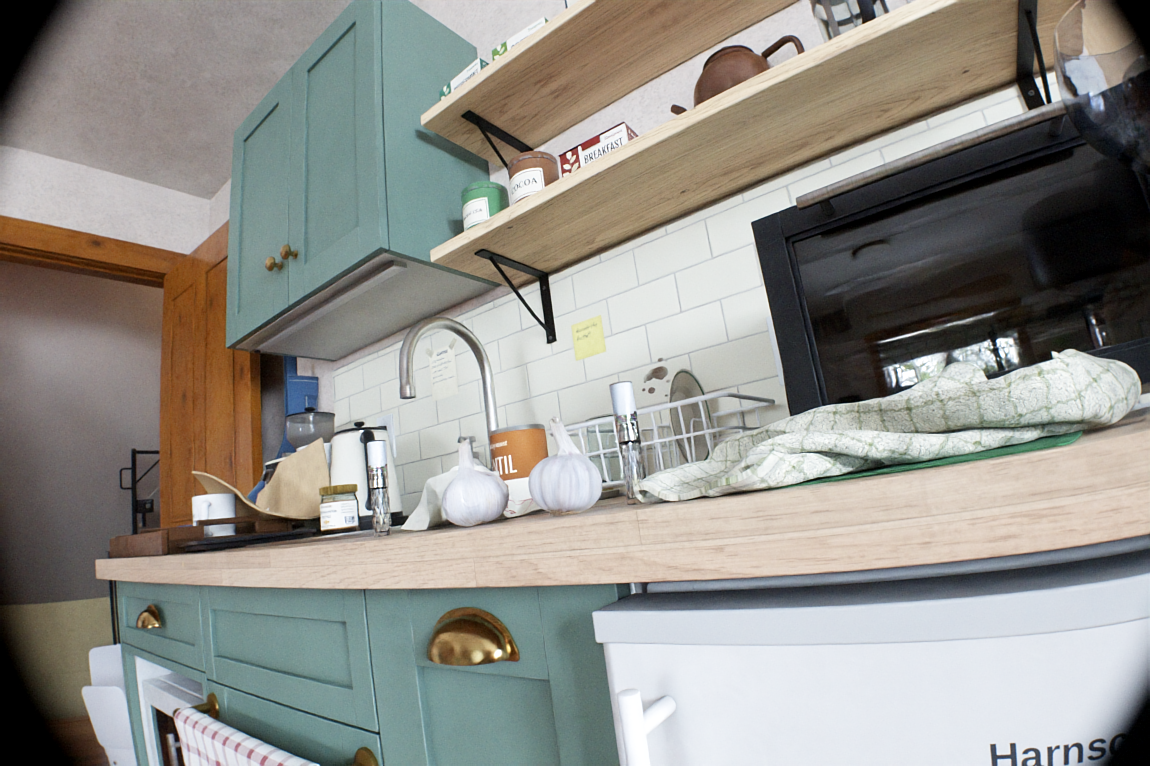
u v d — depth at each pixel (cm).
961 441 29.6
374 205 104.4
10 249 176.2
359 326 140.6
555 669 39.5
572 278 114.8
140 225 218.9
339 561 49.4
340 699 54.8
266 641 66.5
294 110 130.5
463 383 131.2
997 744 20.9
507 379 123.0
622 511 33.5
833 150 86.2
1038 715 20.1
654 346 102.2
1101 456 20.0
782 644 26.8
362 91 111.8
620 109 112.7
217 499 105.7
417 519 55.8
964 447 29.7
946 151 40.8
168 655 86.3
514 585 37.2
